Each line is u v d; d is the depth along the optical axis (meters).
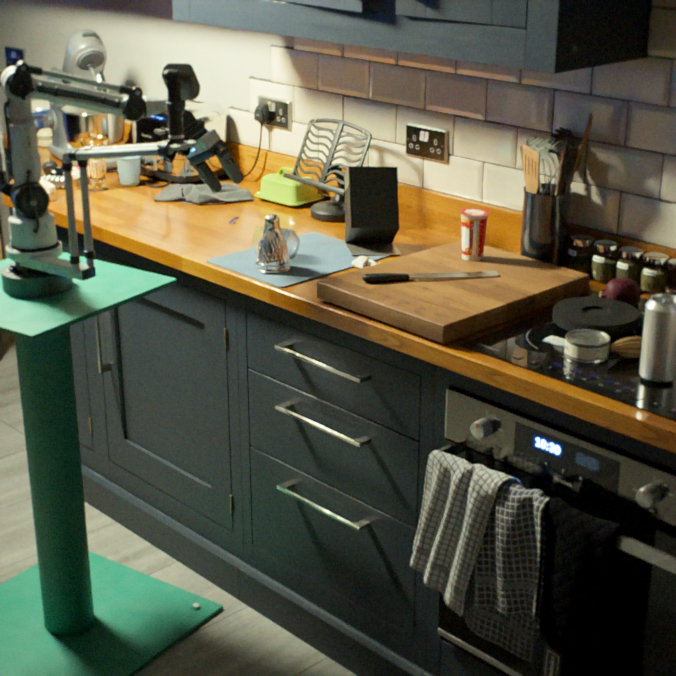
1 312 2.626
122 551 3.453
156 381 3.302
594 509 2.261
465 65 3.017
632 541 2.142
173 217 3.337
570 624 2.237
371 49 3.236
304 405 2.839
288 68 3.493
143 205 3.456
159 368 3.275
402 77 3.180
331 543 2.897
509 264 2.792
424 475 2.598
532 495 2.286
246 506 3.121
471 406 2.427
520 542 2.324
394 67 3.194
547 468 2.320
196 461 3.257
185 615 3.134
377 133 3.298
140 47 4.007
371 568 2.810
